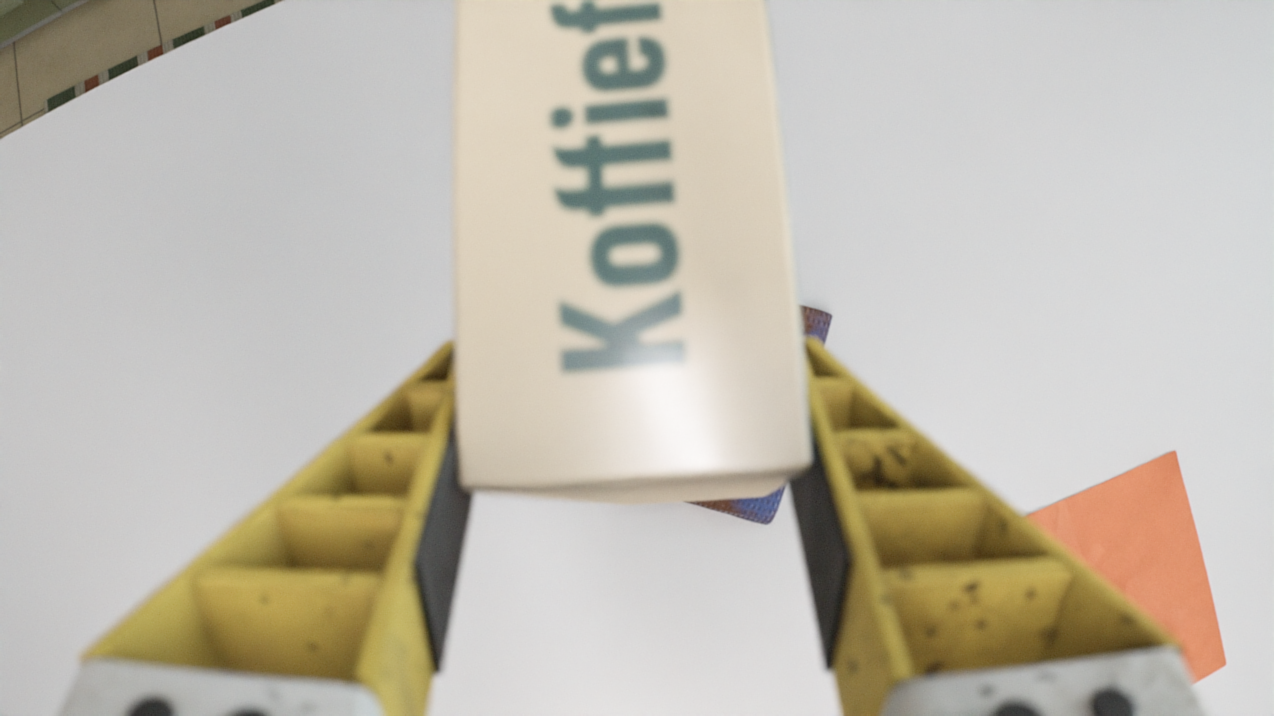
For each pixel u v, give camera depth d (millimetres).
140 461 516
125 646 77
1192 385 533
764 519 508
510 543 513
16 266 534
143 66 556
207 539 510
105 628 499
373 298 534
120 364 525
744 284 108
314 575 86
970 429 527
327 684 73
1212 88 567
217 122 550
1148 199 552
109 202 541
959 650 90
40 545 506
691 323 107
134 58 1418
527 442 107
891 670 75
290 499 97
